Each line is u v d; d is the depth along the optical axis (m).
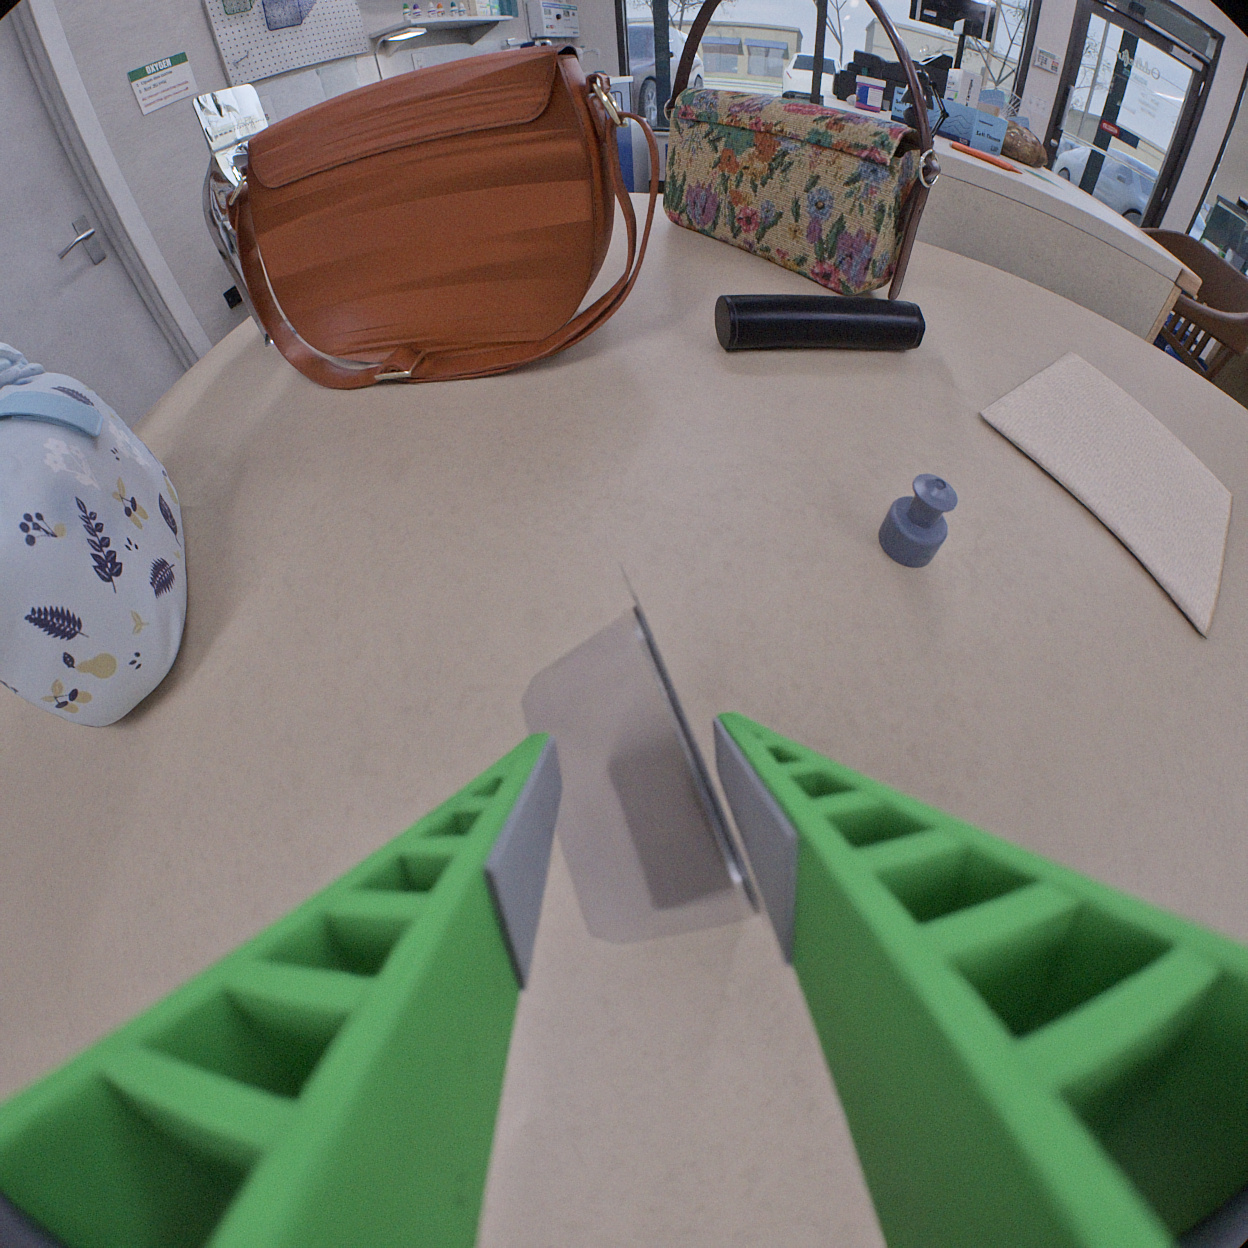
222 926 0.159
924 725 0.187
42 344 0.630
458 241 0.255
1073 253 0.418
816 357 0.311
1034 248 0.447
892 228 0.296
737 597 0.220
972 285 0.400
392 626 0.224
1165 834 0.145
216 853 0.174
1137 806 0.155
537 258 0.263
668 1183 0.112
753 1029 0.140
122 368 0.894
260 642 0.225
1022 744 0.178
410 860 0.051
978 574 0.220
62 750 0.199
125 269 0.760
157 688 0.216
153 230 0.739
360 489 0.271
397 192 0.227
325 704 0.207
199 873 0.169
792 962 0.050
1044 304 0.396
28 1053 0.104
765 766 0.065
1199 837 0.140
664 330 0.332
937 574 0.221
